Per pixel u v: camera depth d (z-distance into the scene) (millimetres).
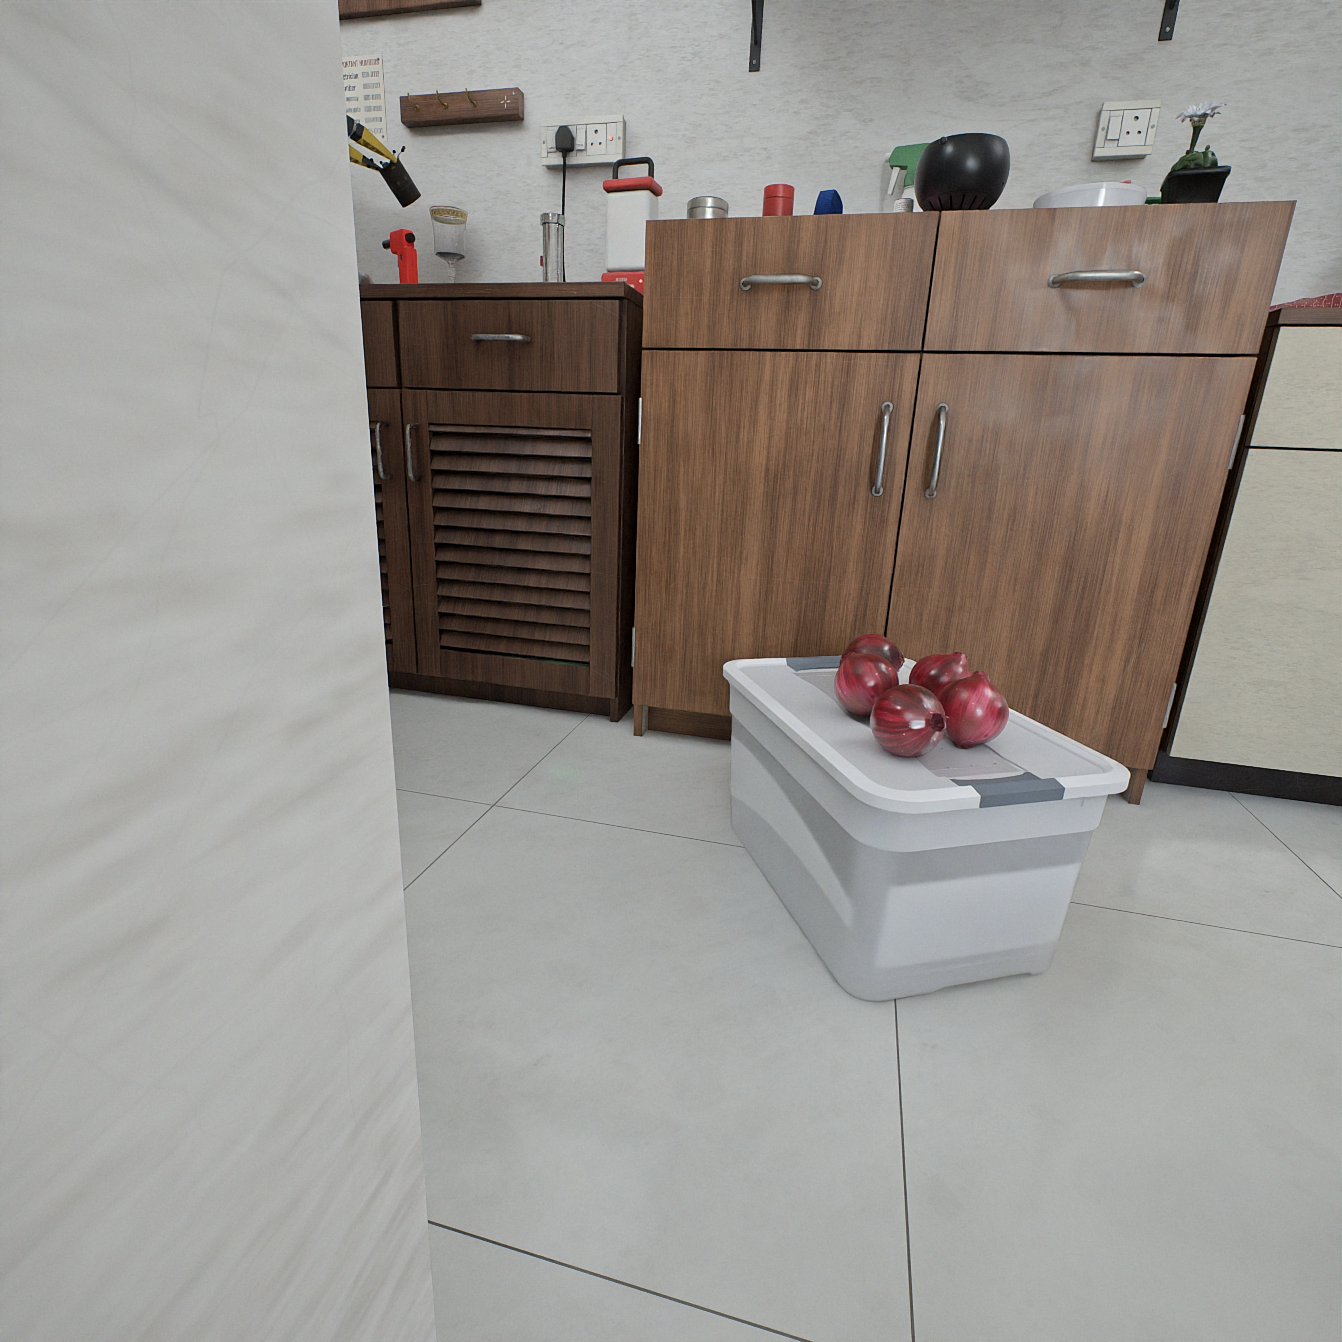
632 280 1526
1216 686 1223
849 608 1264
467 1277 507
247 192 63
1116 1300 509
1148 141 1339
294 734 76
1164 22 1309
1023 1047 725
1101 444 1104
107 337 53
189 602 62
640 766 1319
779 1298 502
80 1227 59
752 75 1491
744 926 890
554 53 1570
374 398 1439
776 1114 641
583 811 1150
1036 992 801
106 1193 61
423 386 1407
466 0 1566
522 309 1320
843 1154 607
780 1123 632
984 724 791
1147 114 1329
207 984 68
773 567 1278
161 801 62
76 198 50
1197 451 1076
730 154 1539
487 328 1345
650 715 1479
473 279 1744
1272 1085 692
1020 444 1131
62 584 52
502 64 1602
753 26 1442
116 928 59
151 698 60
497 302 1328
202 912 67
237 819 70
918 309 1116
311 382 73
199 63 58
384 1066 99
